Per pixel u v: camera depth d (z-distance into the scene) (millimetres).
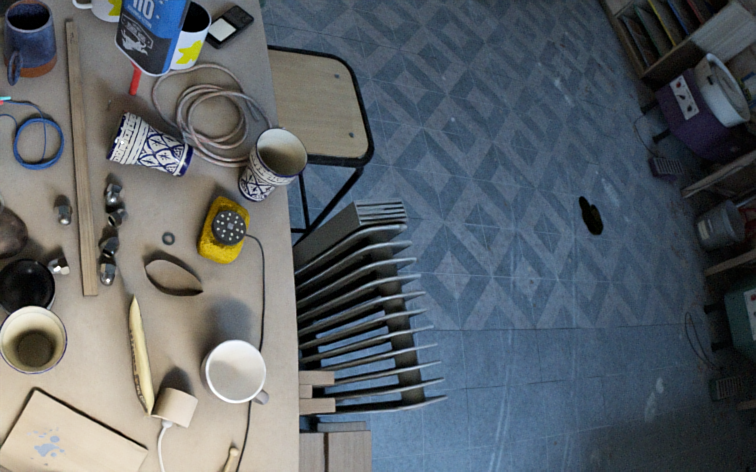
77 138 799
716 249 1785
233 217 724
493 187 1817
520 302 1623
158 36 660
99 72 866
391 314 950
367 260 1102
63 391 666
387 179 1794
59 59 873
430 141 1880
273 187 723
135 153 744
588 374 1510
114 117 832
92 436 633
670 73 2094
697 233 1809
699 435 1378
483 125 1942
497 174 1844
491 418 1449
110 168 795
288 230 770
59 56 875
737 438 1352
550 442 1408
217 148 819
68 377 673
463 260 1680
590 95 2116
